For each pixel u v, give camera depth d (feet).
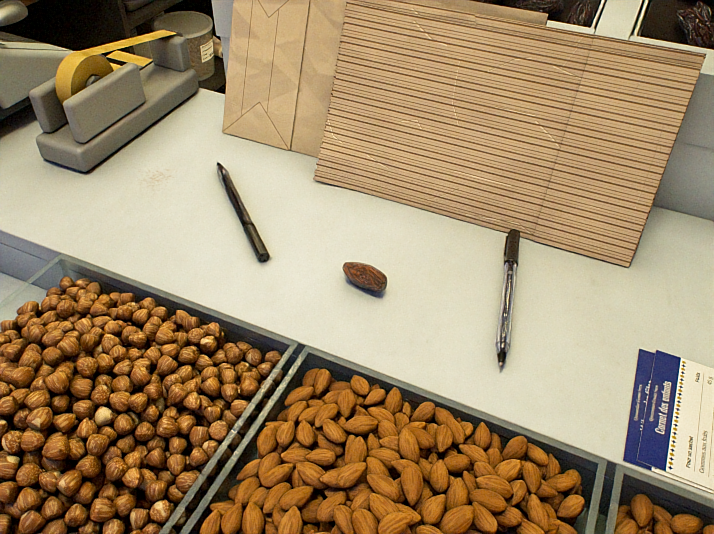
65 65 2.049
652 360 1.607
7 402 1.299
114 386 1.427
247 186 2.110
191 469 1.408
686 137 1.903
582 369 1.585
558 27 1.931
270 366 1.598
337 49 2.089
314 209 2.028
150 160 2.207
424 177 2.007
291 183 2.127
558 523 1.275
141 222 1.963
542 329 1.678
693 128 1.879
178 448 1.388
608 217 1.843
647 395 1.529
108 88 2.107
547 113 1.843
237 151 2.260
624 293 1.782
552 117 1.841
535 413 1.488
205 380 1.528
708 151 1.905
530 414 1.486
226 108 2.305
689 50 1.699
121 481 1.348
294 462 1.334
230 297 1.739
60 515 1.248
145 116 2.303
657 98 1.736
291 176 2.156
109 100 2.127
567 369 1.584
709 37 1.869
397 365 1.581
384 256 1.873
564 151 1.846
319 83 2.152
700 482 1.365
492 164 1.924
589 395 1.528
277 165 2.202
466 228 1.975
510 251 1.847
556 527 1.266
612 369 1.587
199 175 2.149
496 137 1.902
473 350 1.621
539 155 1.875
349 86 2.034
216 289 1.760
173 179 2.129
